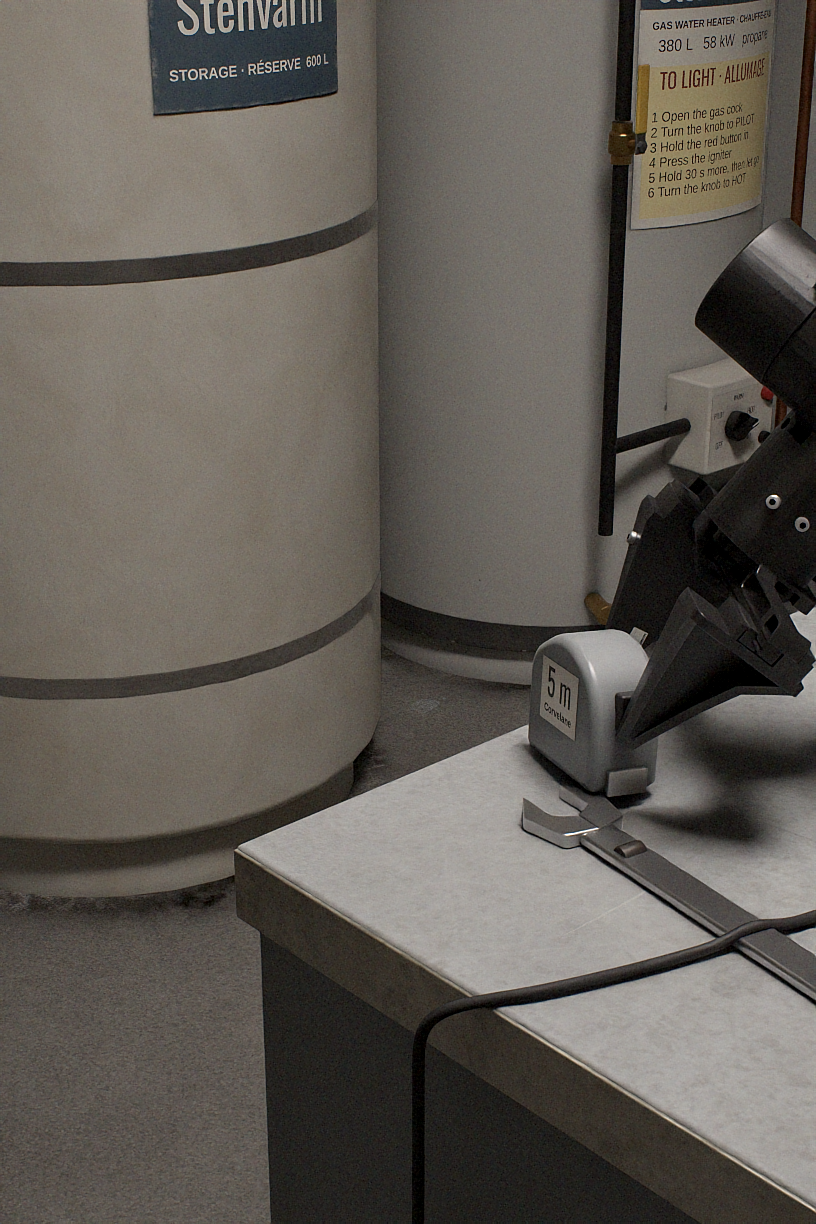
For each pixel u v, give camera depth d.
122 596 2.285
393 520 3.056
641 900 0.811
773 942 0.771
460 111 2.732
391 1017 0.794
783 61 3.231
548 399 2.861
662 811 0.881
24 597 2.280
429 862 0.840
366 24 2.295
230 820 2.452
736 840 0.857
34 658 2.310
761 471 0.851
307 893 0.819
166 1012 2.252
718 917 0.788
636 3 2.651
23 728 2.350
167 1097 2.107
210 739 2.395
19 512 2.237
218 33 2.083
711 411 2.847
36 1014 2.248
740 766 0.921
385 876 0.829
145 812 2.402
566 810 0.882
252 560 2.339
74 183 2.089
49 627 2.292
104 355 2.169
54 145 2.073
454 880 0.826
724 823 0.871
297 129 2.196
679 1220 0.712
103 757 2.362
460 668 3.092
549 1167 0.763
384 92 2.810
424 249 2.841
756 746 0.940
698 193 2.799
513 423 2.883
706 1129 0.674
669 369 2.886
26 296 2.136
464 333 2.854
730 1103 0.687
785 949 0.766
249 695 2.403
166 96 2.080
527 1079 0.736
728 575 0.871
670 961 0.762
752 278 0.836
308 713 2.482
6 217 2.101
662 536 0.922
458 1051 0.765
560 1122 0.728
